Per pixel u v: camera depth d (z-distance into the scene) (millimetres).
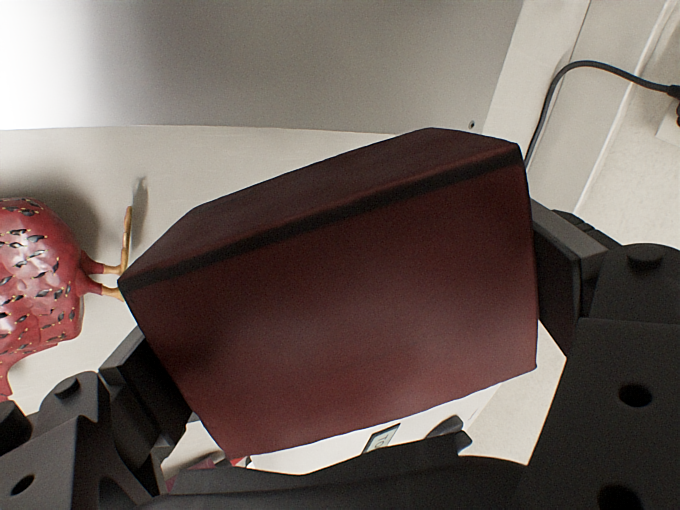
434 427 266
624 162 322
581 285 55
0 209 148
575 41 325
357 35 208
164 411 74
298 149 249
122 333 255
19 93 142
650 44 271
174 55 169
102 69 156
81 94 156
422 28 225
